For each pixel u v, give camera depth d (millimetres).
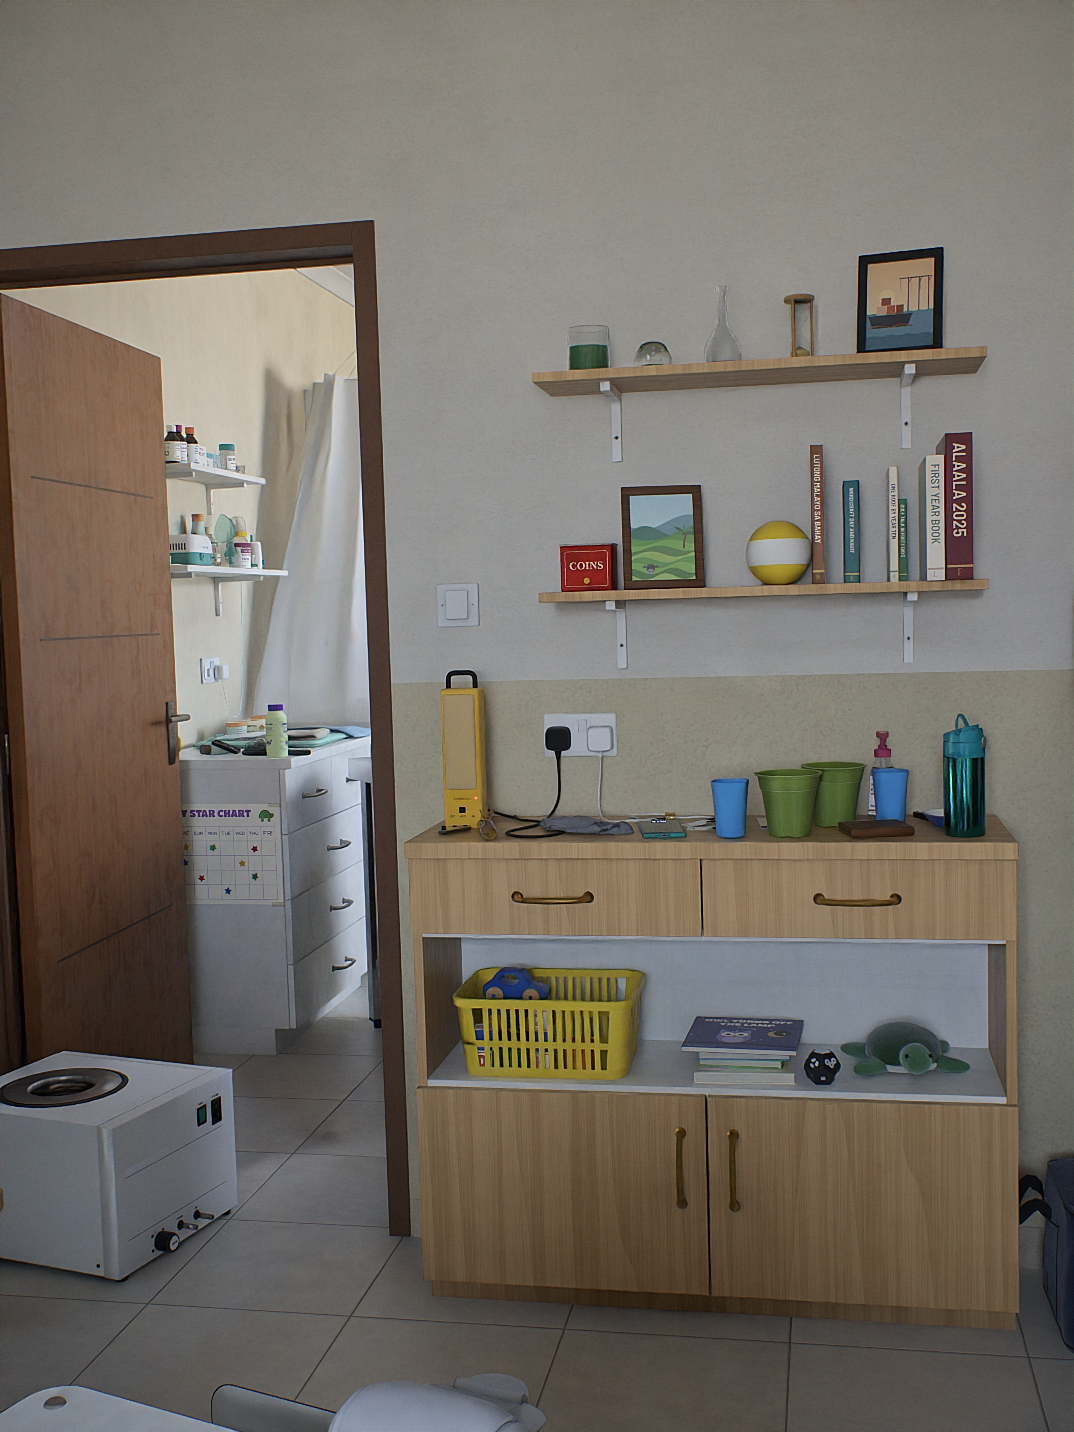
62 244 3111
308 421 5698
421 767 3067
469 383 2986
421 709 3057
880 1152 2625
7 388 3343
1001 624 2837
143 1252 3010
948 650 2859
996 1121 2584
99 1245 2960
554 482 2971
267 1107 4005
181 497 4880
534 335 2955
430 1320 2770
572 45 2898
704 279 2887
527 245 2944
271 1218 3263
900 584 2671
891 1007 2912
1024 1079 2896
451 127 2953
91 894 3712
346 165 2997
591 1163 2722
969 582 2650
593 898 2680
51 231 3121
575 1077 2759
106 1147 2930
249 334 5482
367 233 2992
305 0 2986
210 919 4485
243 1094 4120
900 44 2789
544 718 3004
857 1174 2635
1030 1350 2597
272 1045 4481
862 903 2551
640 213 2899
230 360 5302
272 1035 4478
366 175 2991
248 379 5466
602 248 2918
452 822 2874
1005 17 2752
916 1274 2630
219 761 4440
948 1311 2690
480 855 2693
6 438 3345
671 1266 2710
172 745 4214
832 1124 2636
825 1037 2940
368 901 4700
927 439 2835
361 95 2980
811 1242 2659
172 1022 4197
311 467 5577
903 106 2796
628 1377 2545
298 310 6001
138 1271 3015
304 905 4551
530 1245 2755
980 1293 2612
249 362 5478
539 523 2983
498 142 2938
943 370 2762
